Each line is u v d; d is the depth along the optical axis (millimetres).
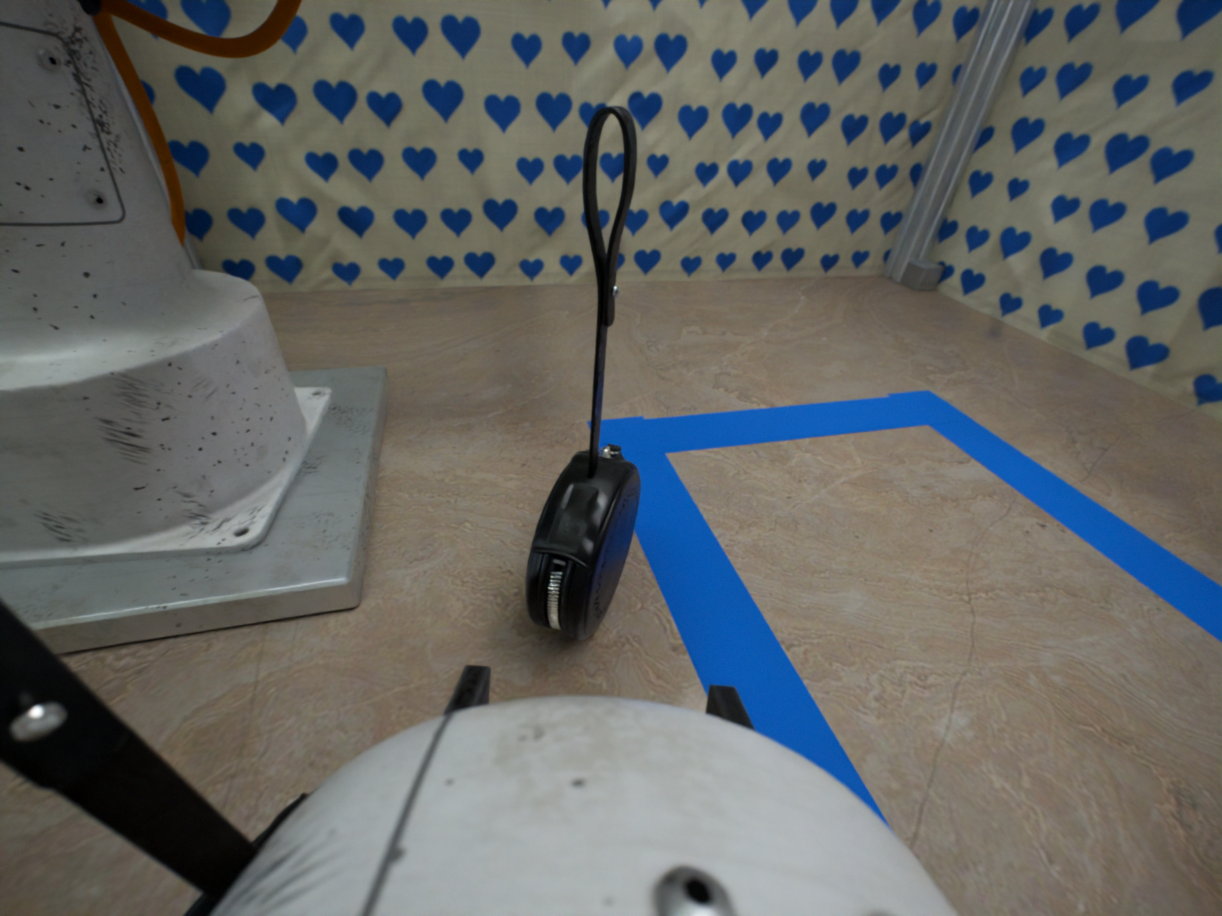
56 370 168
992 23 480
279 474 237
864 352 442
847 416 353
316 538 215
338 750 166
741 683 192
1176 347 396
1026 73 477
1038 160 475
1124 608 230
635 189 503
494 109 437
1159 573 249
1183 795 168
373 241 475
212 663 187
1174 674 205
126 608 183
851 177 548
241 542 205
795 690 191
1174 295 394
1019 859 152
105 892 135
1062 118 453
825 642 208
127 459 184
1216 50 358
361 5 379
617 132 470
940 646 210
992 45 476
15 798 151
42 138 151
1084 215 445
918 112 524
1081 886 147
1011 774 171
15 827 145
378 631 202
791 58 467
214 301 217
